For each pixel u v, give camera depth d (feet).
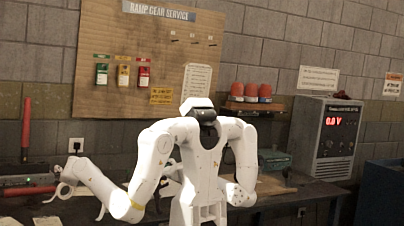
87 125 8.196
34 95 7.548
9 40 7.152
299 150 10.969
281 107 10.455
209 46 9.311
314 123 10.593
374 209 11.908
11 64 7.234
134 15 8.224
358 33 12.101
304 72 11.159
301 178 9.710
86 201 6.857
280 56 10.609
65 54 7.710
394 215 11.421
